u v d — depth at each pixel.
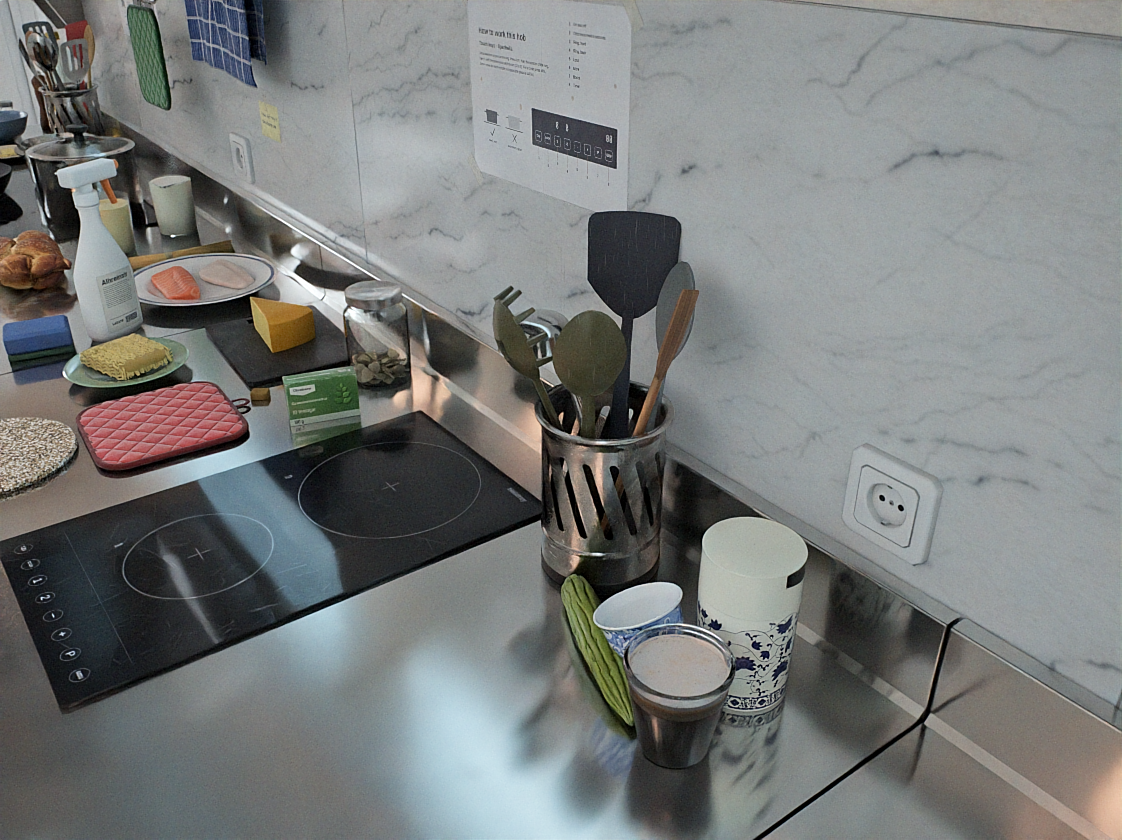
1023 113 0.653
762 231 0.870
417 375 1.430
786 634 0.818
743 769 0.794
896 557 0.851
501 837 0.736
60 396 1.367
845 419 0.854
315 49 1.499
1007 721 0.776
